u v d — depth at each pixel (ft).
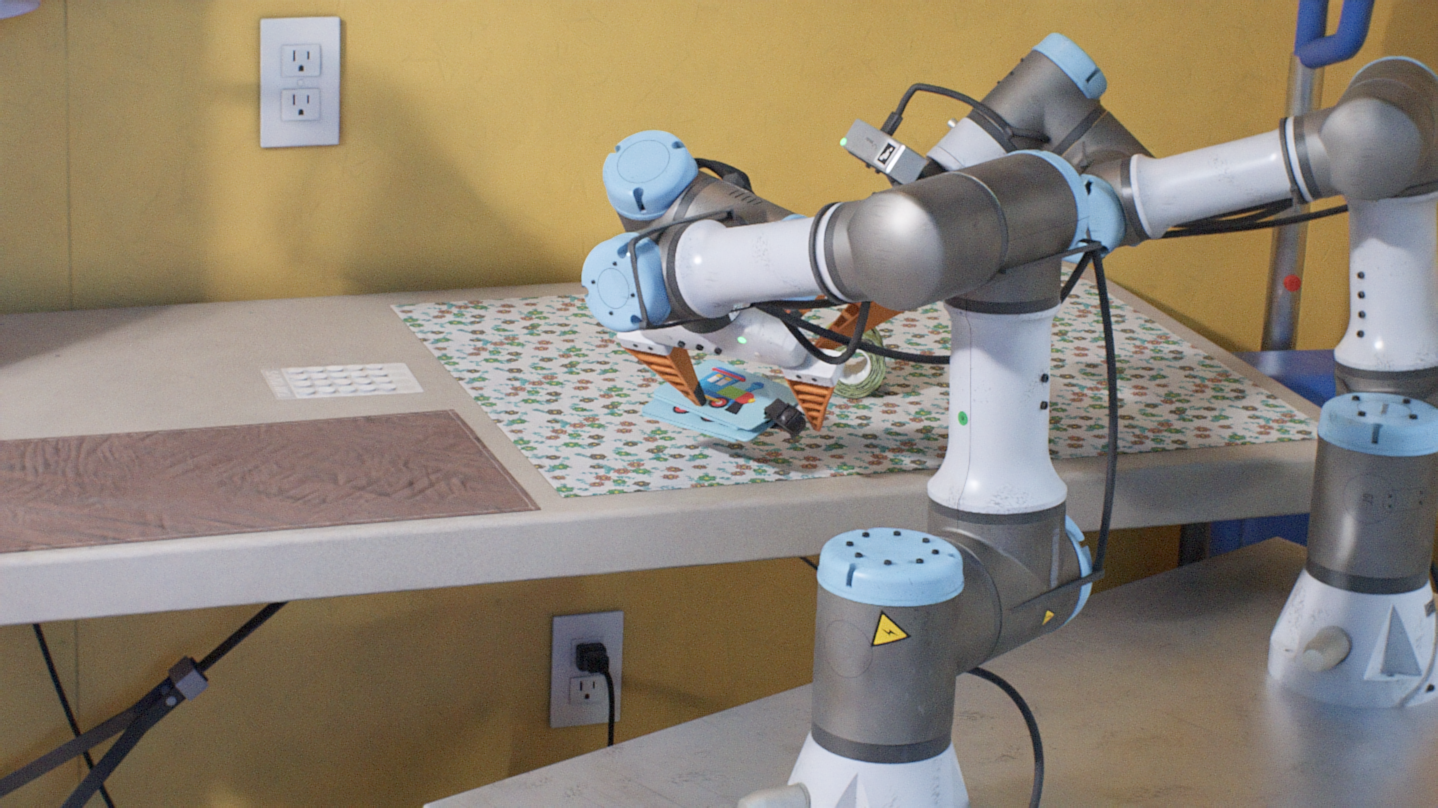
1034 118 8.279
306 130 9.611
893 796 6.821
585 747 10.557
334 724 10.236
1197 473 8.601
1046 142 8.297
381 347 9.265
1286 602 8.541
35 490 8.025
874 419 8.830
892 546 6.851
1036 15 10.318
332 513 7.961
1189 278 10.790
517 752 10.480
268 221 9.679
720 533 8.183
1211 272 10.811
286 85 9.551
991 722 7.718
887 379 9.174
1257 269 10.867
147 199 9.537
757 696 10.714
